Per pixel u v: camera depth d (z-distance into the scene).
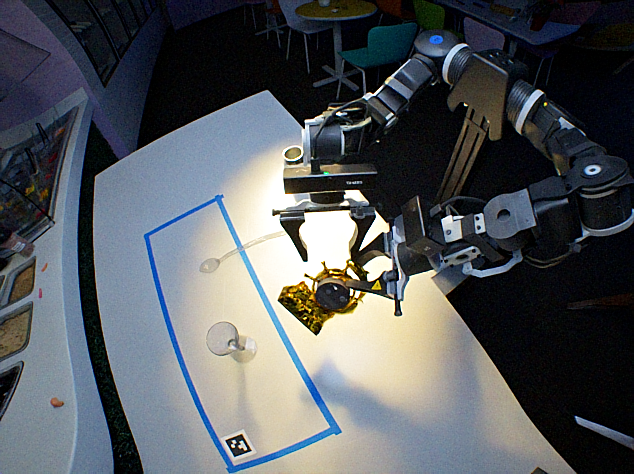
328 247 0.734
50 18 1.104
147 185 0.939
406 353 0.573
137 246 0.798
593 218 0.234
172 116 2.598
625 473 0.855
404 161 1.934
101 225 0.865
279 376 0.574
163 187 0.921
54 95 1.269
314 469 0.454
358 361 0.576
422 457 0.439
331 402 0.535
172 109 2.678
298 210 0.456
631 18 2.658
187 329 0.648
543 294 1.304
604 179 0.205
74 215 0.915
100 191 0.965
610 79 2.523
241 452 0.482
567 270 1.344
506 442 0.416
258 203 0.836
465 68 0.448
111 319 0.672
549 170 1.781
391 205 1.744
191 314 0.668
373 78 2.574
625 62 2.487
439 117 2.175
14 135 1.263
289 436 0.501
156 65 3.246
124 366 0.597
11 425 0.459
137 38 2.533
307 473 0.449
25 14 1.018
